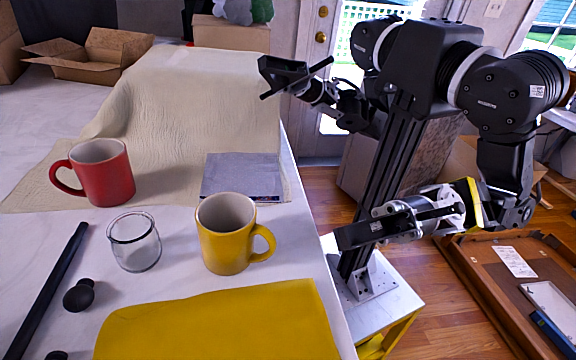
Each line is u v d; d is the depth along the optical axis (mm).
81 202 514
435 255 1660
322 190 2046
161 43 1383
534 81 371
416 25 483
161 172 605
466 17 1745
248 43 993
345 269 899
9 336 335
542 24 1937
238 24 982
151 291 395
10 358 305
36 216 481
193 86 668
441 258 1647
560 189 2294
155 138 667
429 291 1465
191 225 497
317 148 2324
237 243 379
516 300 1445
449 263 1611
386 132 628
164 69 664
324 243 1051
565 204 2188
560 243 1719
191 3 1290
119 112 650
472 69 426
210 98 678
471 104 441
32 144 644
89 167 449
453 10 1767
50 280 378
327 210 1882
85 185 474
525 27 1848
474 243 1737
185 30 1374
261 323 359
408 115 562
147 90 663
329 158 2387
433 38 461
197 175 609
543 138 2527
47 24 1034
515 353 1241
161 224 492
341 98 676
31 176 556
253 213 405
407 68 516
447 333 1298
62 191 532
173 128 681
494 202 463
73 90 892
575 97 1764
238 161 655
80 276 403
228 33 959
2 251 422
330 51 1856
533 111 381
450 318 1358
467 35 468
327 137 2274
